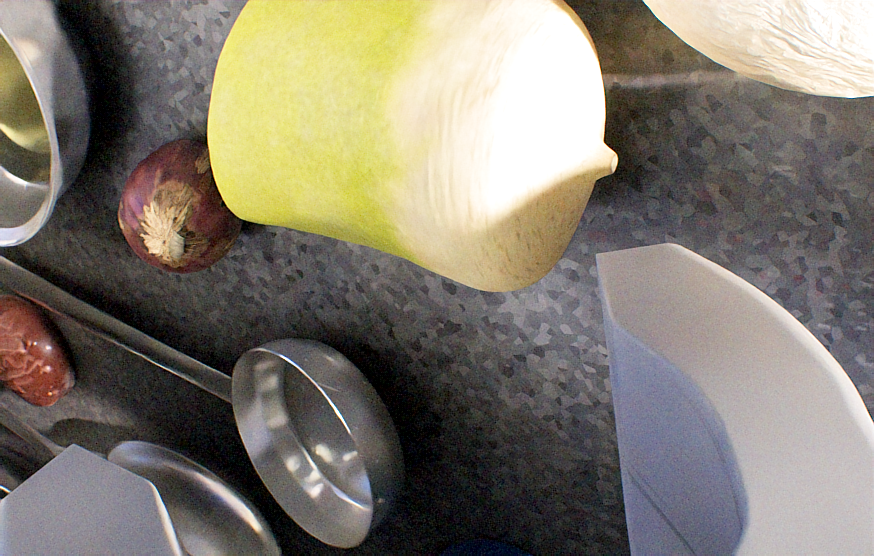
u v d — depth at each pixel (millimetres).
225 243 362
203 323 427
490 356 366
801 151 280
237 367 400
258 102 274
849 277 291
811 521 109
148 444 455
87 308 437
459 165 241
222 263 405
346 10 268
